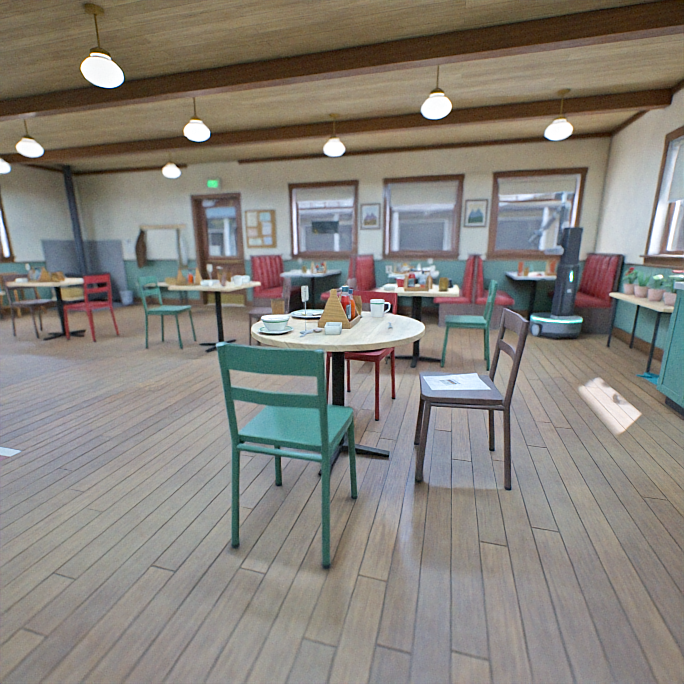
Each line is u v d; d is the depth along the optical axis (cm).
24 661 112.2
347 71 328.1
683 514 171.5
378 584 137.0
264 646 115.9
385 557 148.9
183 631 120.6
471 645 115.8
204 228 793.3
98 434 249.8
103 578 140.3
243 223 752.6
